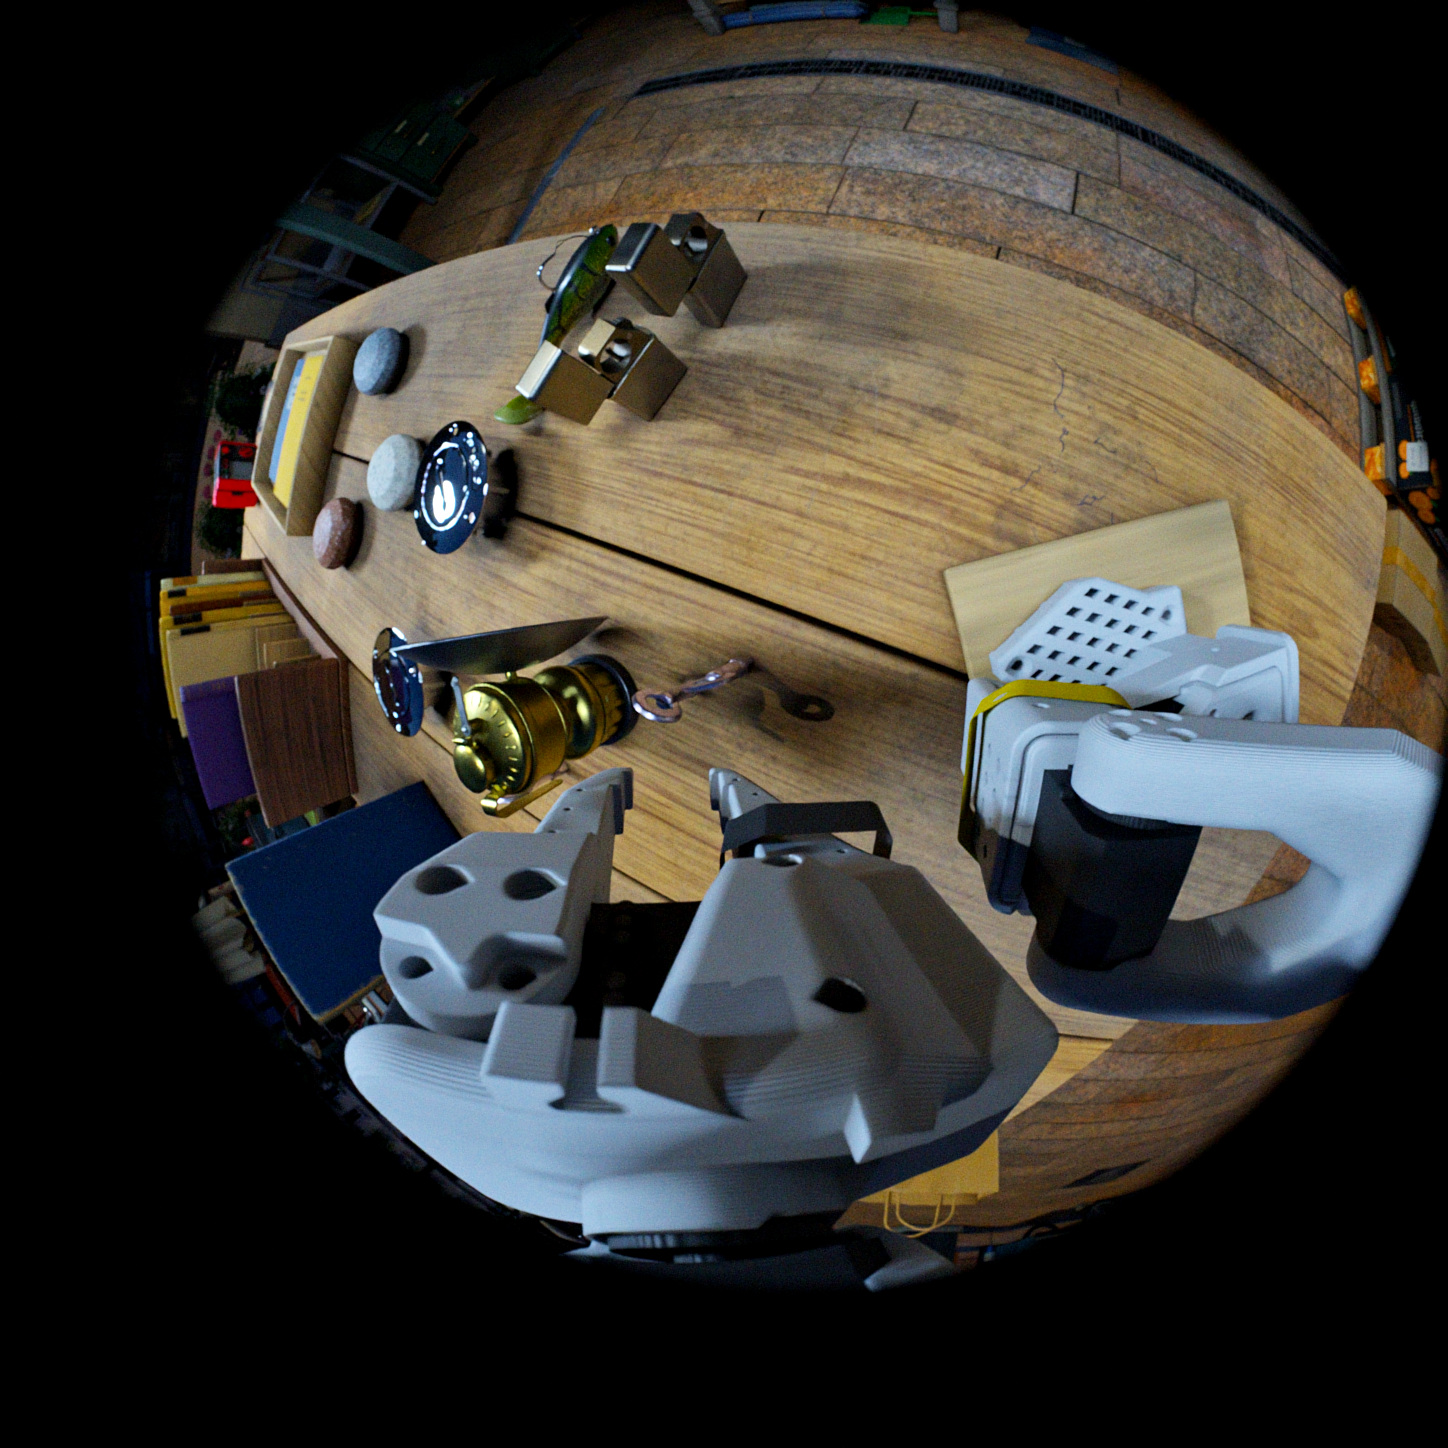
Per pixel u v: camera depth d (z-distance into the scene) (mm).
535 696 172
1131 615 144
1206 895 165
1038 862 77
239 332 748
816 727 211
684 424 208
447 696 284
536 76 943
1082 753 64
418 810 289
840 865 61
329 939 156
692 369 203
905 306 173
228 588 313
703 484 210
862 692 203
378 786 347
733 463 205
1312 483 126
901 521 189
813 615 206
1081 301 151
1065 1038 197
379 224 1206
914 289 171
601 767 250
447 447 211
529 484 238
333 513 270
